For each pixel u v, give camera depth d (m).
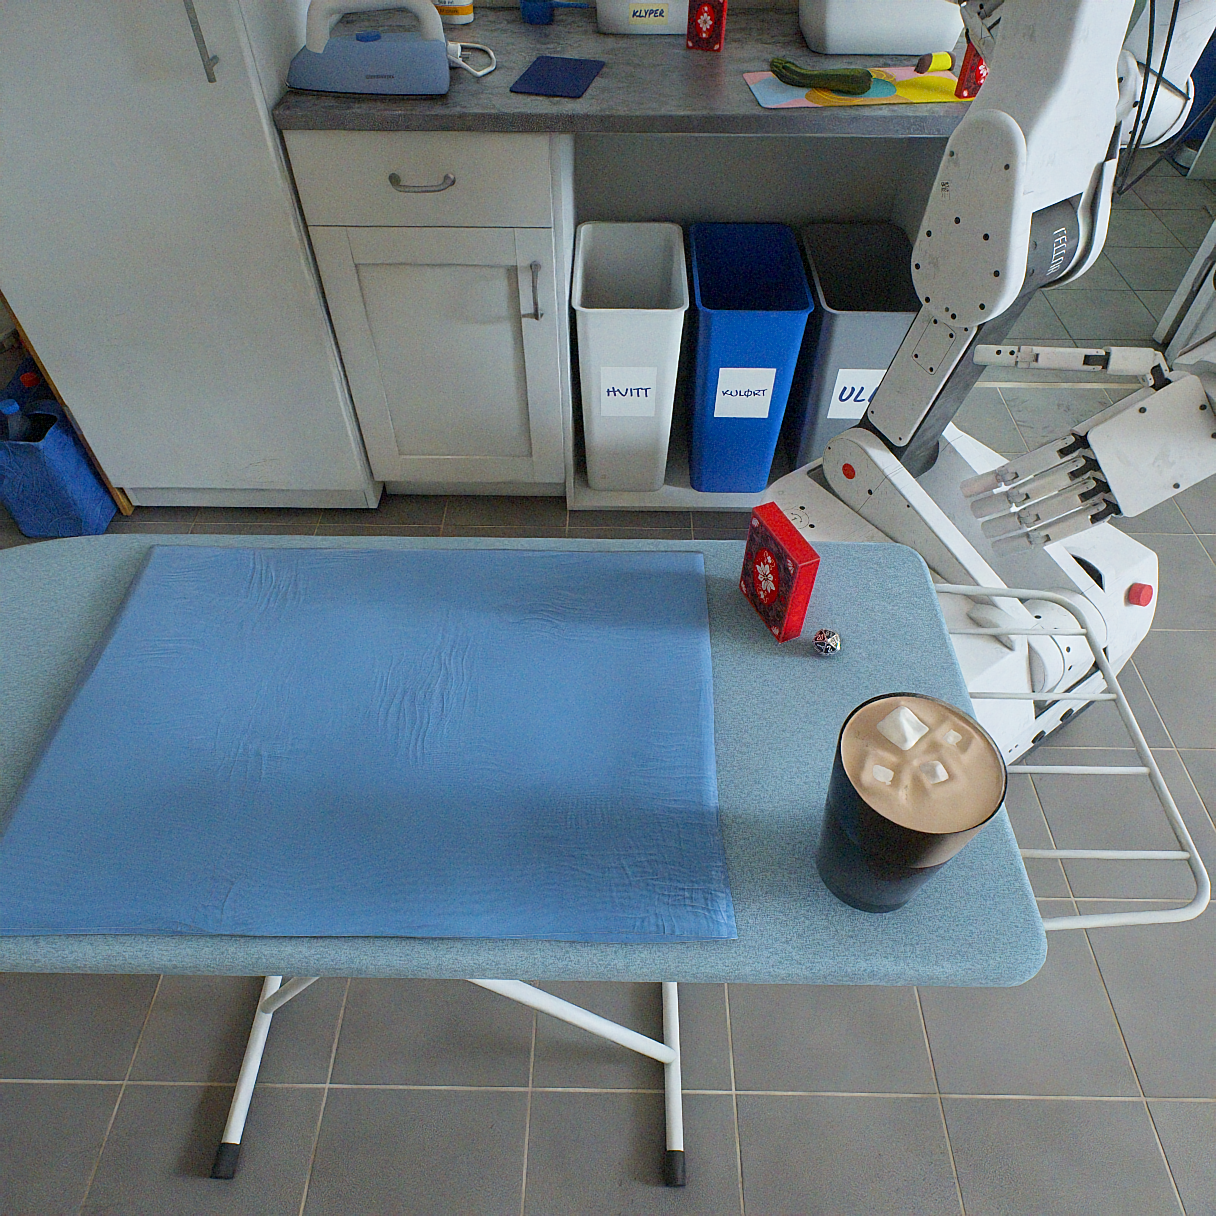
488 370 1.782
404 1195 1.171
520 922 0.531
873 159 1.981
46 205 1.489
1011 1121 1.231
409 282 1.638
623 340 1.773
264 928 0.528
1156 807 1.562
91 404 1.802
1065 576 1.410
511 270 1.617
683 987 1.352
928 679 0.662
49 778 0.596
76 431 1.882
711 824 0.575
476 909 0.536
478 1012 1.327
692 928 0.529
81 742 0.616
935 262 1.160
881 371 1.822
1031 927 0.535
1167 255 2.951
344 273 1.618
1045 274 1.153
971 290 1.134
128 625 0.688
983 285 1.116
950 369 1.282
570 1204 1.165
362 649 0.675
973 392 2.415
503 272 1.620
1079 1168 1.194
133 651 0.671
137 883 0.546
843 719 0.638
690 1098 1.250
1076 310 2.710
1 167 1.442
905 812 0.445
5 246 1.545
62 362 1.726
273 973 0.530
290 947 0.526
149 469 1.934
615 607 0.704
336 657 0.670
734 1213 1.159
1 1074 1.268
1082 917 0.558
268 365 1.725
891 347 1.777
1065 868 1.484
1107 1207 1.164
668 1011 1.306
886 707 0.488
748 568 0.695
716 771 0.608
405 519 2.064
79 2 1.263
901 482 1.426
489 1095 1.252
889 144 1.956
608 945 0.527
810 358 1.885
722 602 0.714
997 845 0.572
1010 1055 1.288
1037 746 1.578
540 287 1.634
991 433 2.291
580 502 2.082
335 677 0.657
